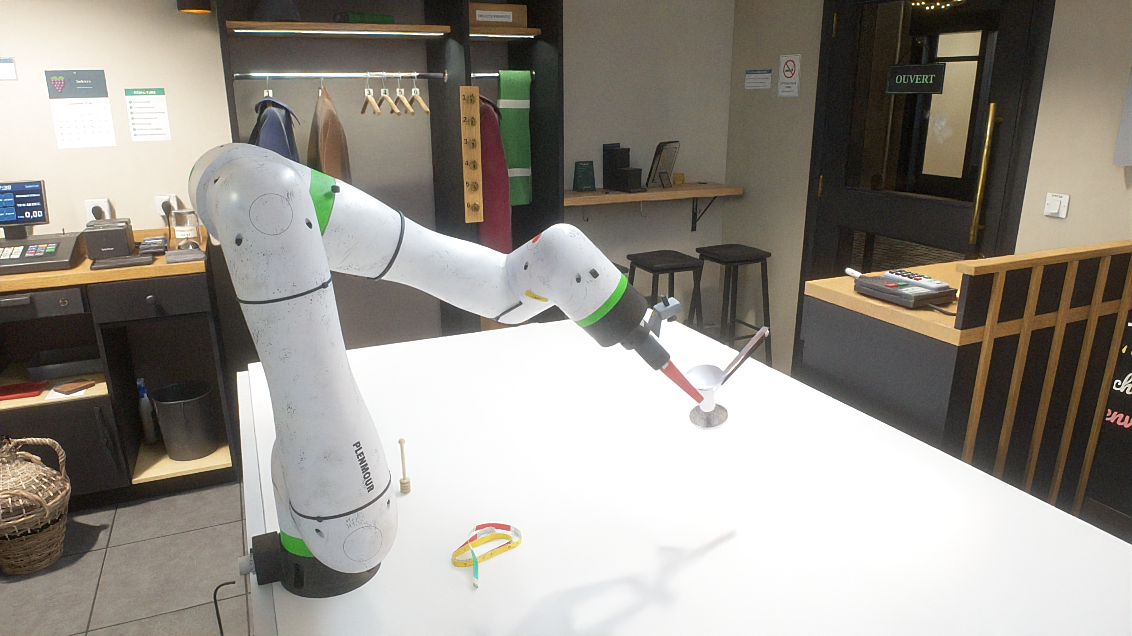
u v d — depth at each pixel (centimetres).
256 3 296.8
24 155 278.5
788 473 141.1
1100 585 106.6
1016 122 257.5
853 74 323.7
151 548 253.1
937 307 161.1
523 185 331.4
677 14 378.3
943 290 165.8
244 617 219.3
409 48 327.0
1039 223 255.0
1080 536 118.9
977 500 130.5
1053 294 159.2
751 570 112.1
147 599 226.7
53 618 217.2
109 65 282.3
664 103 389.5
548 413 168.9
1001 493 132.7
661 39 378.5
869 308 170.5
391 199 342.3
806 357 192.5
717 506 129.9
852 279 191.0
